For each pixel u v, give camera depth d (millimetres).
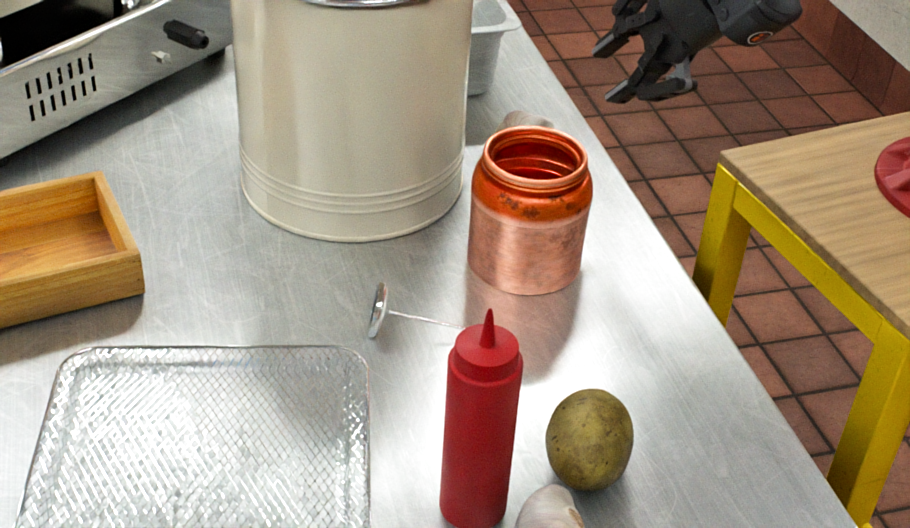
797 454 1035
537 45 3512
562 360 1112
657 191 2946
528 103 1478
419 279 1194
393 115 1154
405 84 1139
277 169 1206
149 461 987
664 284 1211
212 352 1094
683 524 966
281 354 1097
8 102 1261
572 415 965
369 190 1200
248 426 1024
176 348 1080
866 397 1212
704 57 3513
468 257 1214
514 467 1004
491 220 1146
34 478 965
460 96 1218
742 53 3546
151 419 1019
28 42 1295
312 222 1226
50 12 1352
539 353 1118
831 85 3423
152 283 1166
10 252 1174
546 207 1122
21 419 1015
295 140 1172
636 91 1210
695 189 2963
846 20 3440
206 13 1452
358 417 1040
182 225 1242
